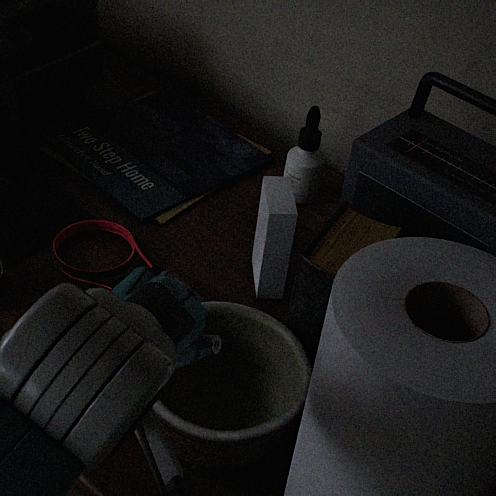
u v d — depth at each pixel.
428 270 0.471
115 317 0.340
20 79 0.899
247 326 0.662
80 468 0.317
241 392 0.669
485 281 0.469
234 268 0.800
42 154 0.912
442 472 0.439
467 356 0.424
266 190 0.729
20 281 0.760
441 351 0.425
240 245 0.826
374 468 0.451
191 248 0.816
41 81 0.924
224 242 0.828
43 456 0.311
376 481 0.457
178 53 1.050
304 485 0.517
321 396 0.468
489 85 0.786
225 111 1.042
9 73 0.891
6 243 0.782
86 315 0.326
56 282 0.764
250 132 0.983
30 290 0.753
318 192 0.887
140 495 0.606
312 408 0.487
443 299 0.471
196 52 1.027
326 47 0.892
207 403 0.659
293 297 0.637
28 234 0.794
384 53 0.847
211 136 0.956
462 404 0.402
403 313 0.443
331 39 0.883
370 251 0.479
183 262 0.800
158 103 0.999
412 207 0.699
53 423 0.315
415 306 0.473
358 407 0.435
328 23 0.876
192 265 0.798
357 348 0.421
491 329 0.440
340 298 0.447
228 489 0.616
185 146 0.936
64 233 0.804
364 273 0.464
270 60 0.953
